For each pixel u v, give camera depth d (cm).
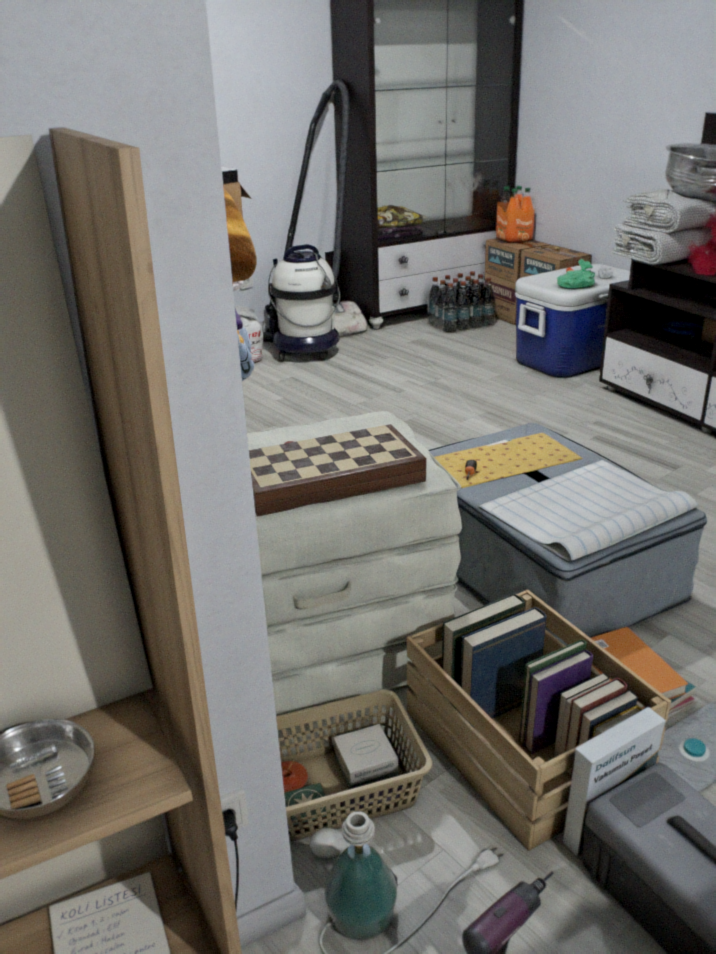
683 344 354.9
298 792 177.7
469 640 185.1
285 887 150.5
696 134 364.4
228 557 114.9
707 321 354.4
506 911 132.1
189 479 107.0
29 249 84.4
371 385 396.6
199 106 89.2
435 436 343.6
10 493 89.2
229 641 120.9
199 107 89.2
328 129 455.2
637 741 158.0
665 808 152.6
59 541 93.0
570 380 395.4
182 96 87.9
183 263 95.3
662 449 327.0
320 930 152.2
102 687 99.6
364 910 145.6
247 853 141.5
